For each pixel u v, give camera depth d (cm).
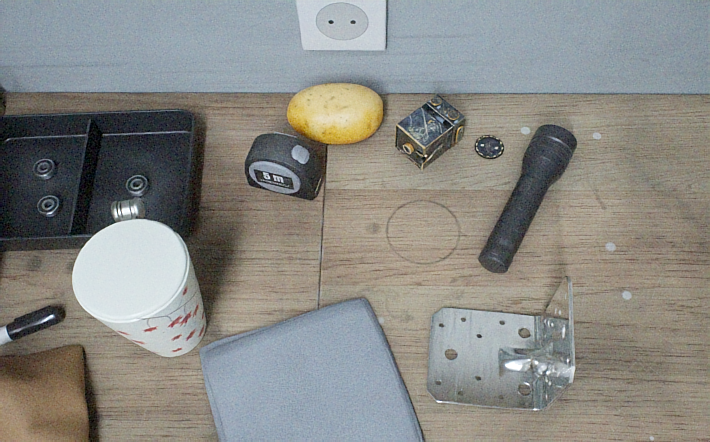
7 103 78.8
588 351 64.6
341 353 63.5
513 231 67.1
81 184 70.4
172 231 55.4
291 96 78.8
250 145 75.8
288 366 62.9
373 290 67.6
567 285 56.6
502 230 67.2
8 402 57.1
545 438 60.9
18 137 76.1
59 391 59.6
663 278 67.9
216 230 70.9
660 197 72.2
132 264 53.7
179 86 78.8
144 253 54.2
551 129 71.0
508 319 65.7
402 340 65.2
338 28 68.7
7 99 79.1
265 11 68.6
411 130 71.4
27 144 75.8
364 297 67.3
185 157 74.7
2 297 67.7
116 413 62.3
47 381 59.6
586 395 62.7
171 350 61.9
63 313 66.8
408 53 73.6
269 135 68.5
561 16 68.7
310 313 65.9
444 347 64.5
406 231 70.6
